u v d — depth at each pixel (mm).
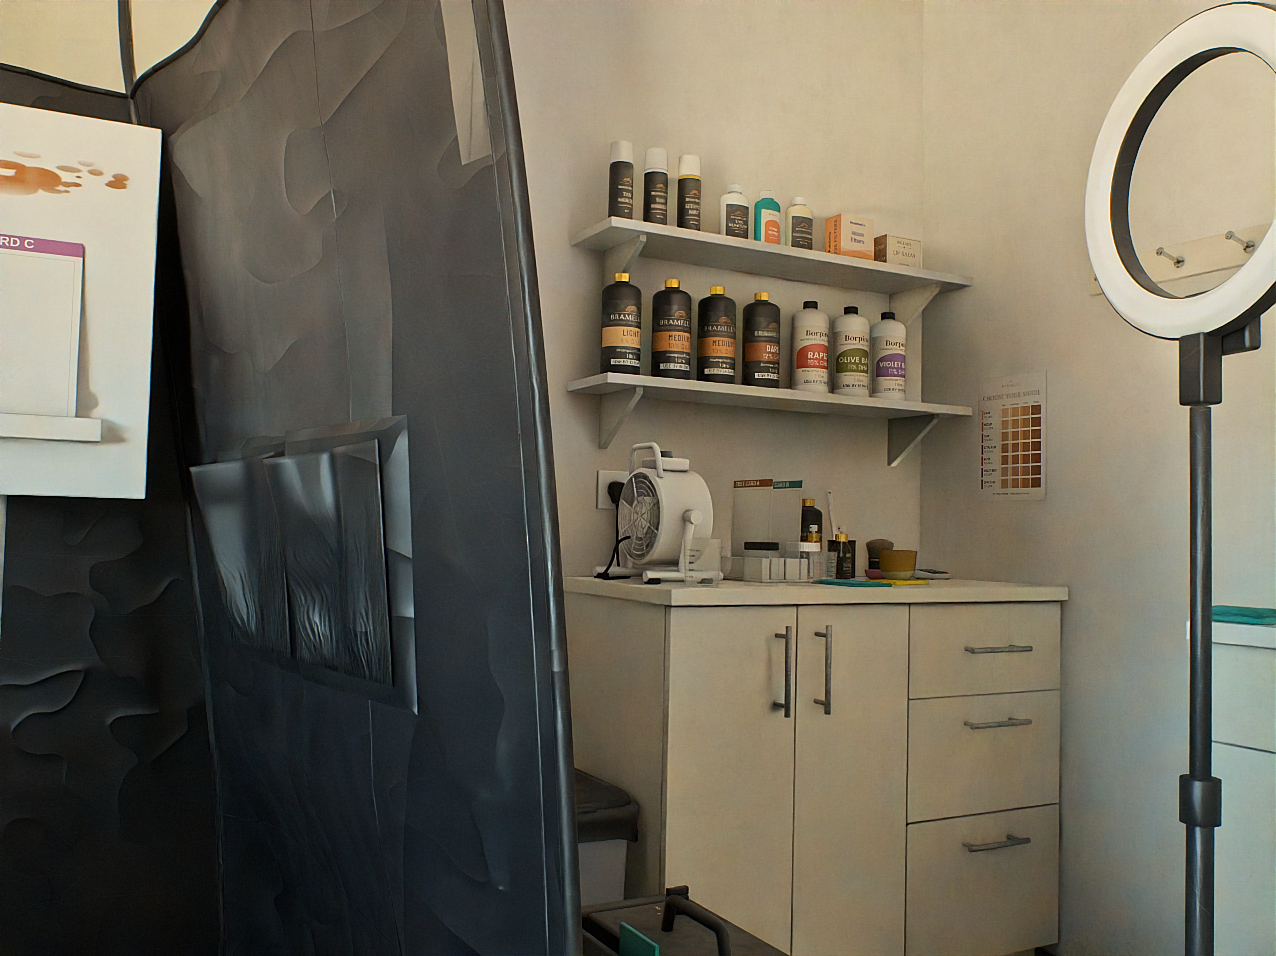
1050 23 2623
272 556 1122
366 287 962
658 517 2269
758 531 2399
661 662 2055
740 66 2722
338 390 1015
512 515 812
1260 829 1673
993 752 2397
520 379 804
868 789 2235
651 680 2084
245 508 1177
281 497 993
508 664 812
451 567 865
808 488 2774
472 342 844
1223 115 2225
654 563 2280
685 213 2490
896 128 2948
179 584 1475
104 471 1244
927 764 2309
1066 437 2534
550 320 2463
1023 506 2636
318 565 1009
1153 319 1200
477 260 839
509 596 812
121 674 1438
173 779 1478
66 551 1393
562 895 738
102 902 1442
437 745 886
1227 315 1110
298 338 1070
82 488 1233
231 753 1403
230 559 1186
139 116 1370
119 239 1259
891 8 2955
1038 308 2621
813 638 2184
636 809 2022
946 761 2334
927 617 2322
